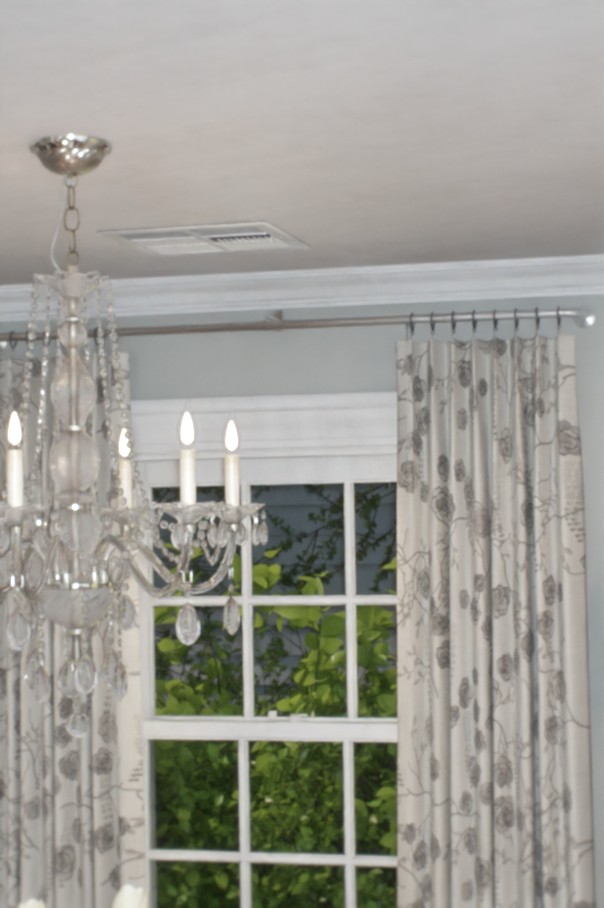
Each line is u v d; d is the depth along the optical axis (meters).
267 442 4.571
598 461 4.385
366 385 4.530
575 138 3.012
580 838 4.227
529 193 3.508
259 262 4.364
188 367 4.643
